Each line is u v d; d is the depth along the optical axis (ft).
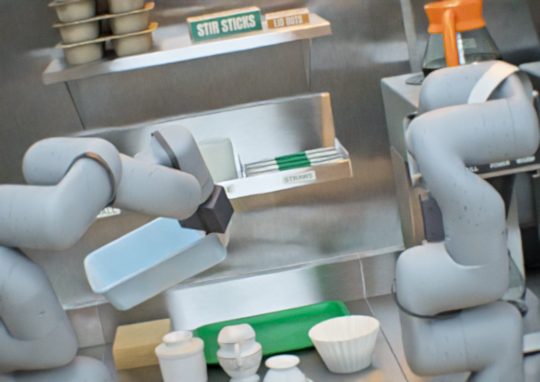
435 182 5.493
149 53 8.552
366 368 8.373
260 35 8.564
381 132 9.697
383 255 9.764
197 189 6.589
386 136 9.706
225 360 8.357
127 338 9.295
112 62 8.526
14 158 9.526
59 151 5.804
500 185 8.081
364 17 9.504
